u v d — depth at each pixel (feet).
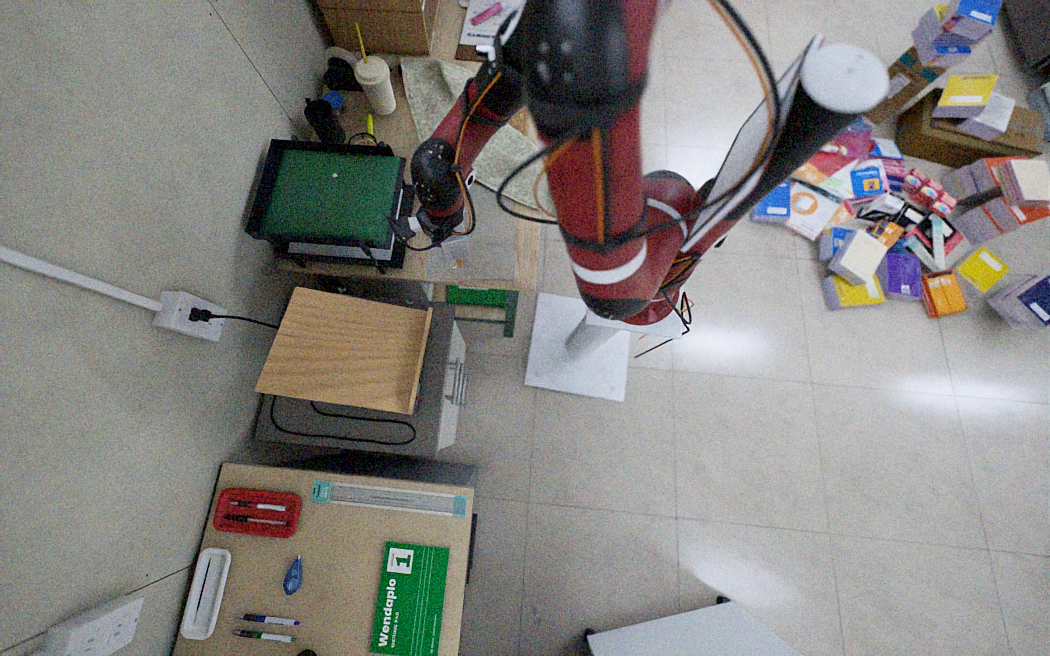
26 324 1.665
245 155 2.887
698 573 4.740
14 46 1.550
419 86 3.747
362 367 2.642
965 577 4.675
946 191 6.027
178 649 2.562
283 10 3.177
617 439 5.173
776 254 5.836
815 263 5.785
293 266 3.282
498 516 4.951
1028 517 4.833
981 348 5.402
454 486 2.802
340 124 3.488
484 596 4.718
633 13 0.869
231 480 2.836
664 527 4.881
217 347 2.773
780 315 5.583
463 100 2.030
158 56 2.150
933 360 5.371
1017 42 6.814
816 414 5.210
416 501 2.773
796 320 5.559
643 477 5.042
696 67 6.803
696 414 5.239
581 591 4.713
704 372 5.387
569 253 1.649
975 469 4.991
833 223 5.842
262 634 2.552
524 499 4.999
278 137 3.254
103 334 1.985
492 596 4.717
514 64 1.610
